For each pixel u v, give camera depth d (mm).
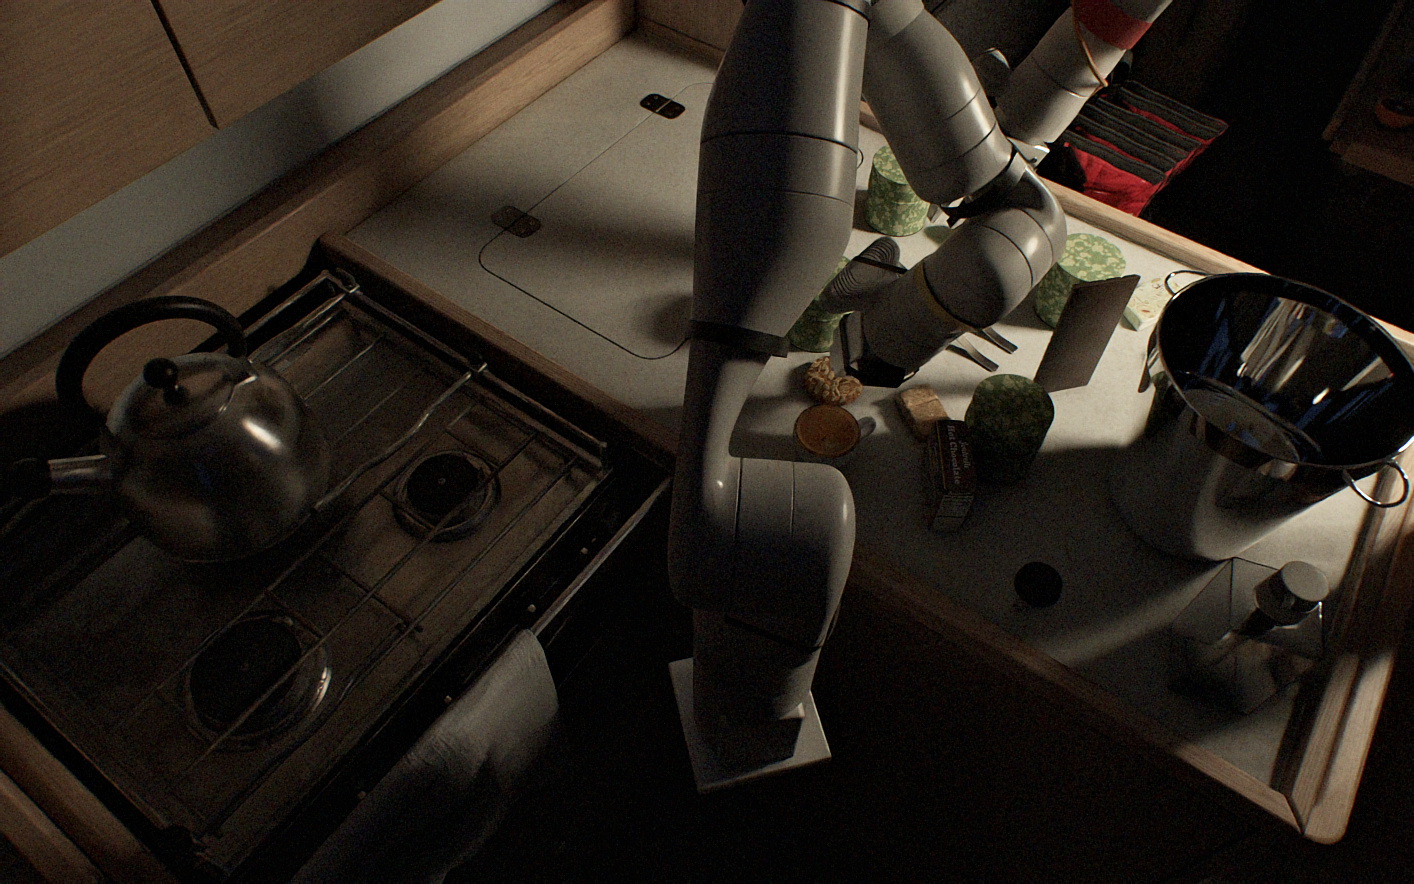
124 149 798
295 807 785
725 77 522
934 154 623
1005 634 838
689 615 1218
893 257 846
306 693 848
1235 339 894
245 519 854
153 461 807
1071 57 868
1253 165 1990
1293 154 2759
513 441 1030
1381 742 1734
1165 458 814
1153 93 1360
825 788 1359
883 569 873
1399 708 1773
